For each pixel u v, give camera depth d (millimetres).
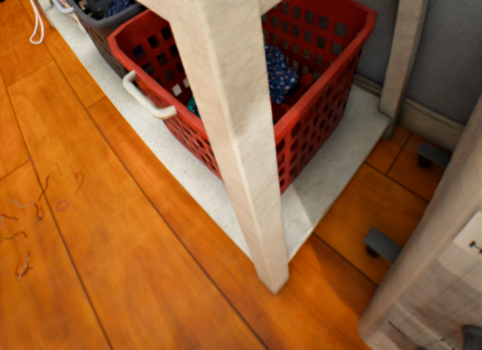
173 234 588
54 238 598
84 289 515
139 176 707
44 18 1403
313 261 515
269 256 366
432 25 557
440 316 187
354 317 436
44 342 449
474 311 156
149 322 465
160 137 692
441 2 525
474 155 127
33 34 1289
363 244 524
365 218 561
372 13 526
